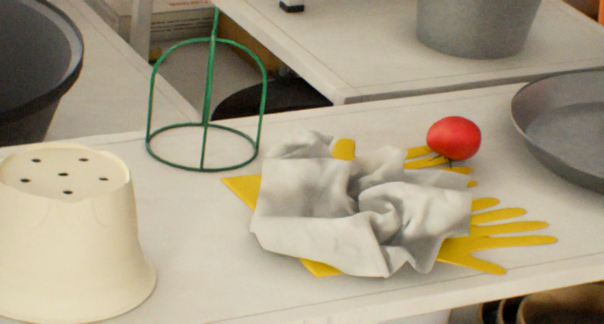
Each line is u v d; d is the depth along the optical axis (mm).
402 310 1719
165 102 2498
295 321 1661
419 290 1734
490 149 2046
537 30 2406
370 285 1734
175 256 1751
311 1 2427
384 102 2139
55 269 1603
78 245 1594
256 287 1711
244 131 2029
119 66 2599
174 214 1831
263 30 2317
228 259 1756
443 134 1957
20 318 1614
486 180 1971
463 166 1998
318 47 2279
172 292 1688
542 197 1945
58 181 1611
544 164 2006
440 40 2289
